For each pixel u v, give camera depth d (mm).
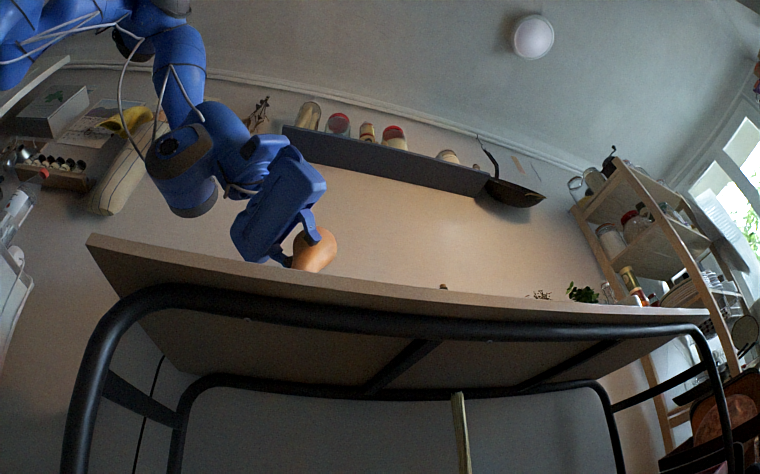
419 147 1588
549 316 411
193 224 901
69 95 961
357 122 1580
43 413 407
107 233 776
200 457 519
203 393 614
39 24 267
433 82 1851
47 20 277
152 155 397
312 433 632
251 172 447
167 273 303
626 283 1218
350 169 1287
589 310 421
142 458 466
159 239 829
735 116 1513
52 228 706
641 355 732
